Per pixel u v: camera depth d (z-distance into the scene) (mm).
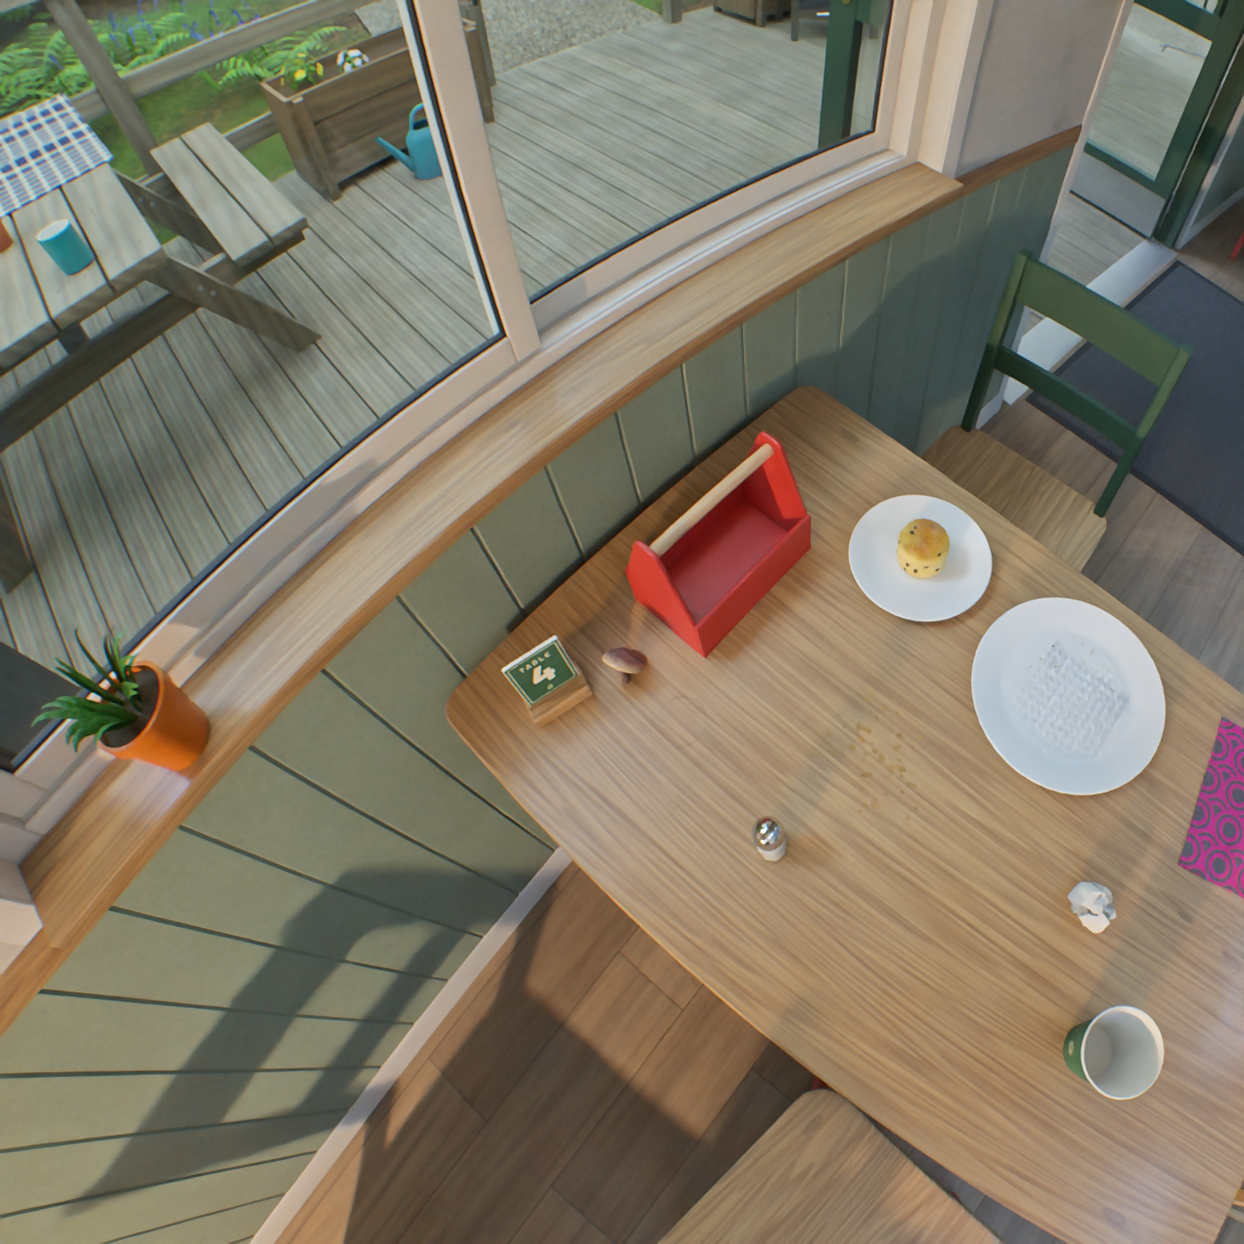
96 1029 381
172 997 470
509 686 743
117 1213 436
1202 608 2049
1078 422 2268
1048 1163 667
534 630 781
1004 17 903
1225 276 3030
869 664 882
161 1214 505
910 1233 823
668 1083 1181
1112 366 2457
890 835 793
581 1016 1188
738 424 1040
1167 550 2116
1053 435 2217
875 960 726
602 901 1301
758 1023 664
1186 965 806
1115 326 1201
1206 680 1002
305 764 572
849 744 829
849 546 932
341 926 724
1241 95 2351
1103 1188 665
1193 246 3091
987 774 856
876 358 1306
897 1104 662
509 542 733
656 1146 1118
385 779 708
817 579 917
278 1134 712
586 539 867
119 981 399
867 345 1244
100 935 370
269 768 524
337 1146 882
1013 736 876
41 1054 326
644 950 1284
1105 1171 674
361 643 587
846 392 1287
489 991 1149
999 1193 641
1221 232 3257
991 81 1003
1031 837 834
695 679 813
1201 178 2682
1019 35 968
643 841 714
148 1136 467
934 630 927
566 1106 1100
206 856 475
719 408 971
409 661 667
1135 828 872
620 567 850
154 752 362
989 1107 682
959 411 1903
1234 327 2821
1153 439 2326
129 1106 434
